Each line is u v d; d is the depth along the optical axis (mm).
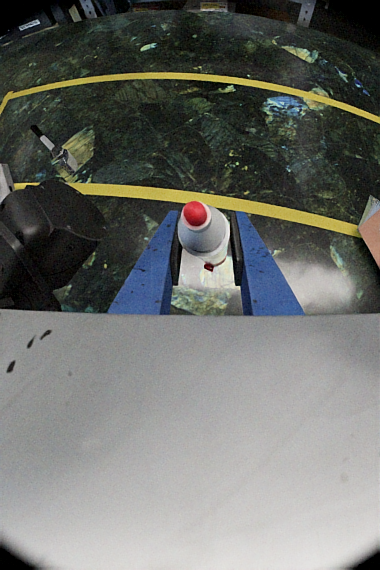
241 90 466
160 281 82
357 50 467
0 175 173
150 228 456
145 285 80
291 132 457
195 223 65
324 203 447
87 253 175
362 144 450
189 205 61
